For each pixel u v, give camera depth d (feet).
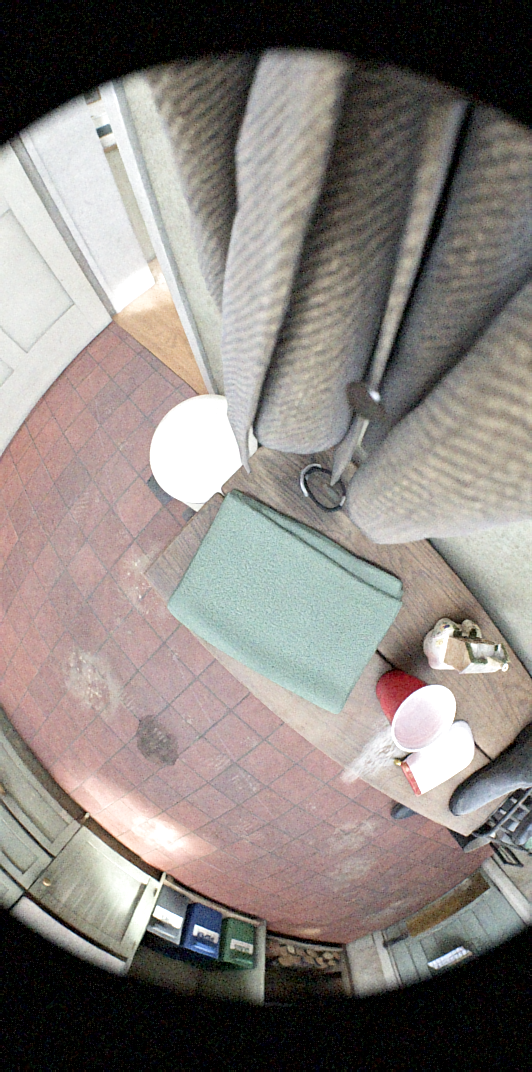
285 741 2.623
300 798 2.492
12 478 3.051
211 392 2.546
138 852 2.228
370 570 1.302
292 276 0.198
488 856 2.016
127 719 2.632
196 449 1.722
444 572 1.353
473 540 1.144
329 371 0.357
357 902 2.016
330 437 0.520
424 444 0.276
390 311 0.189
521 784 0.867
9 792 1.469
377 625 1.248
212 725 2.650
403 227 0.178
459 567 1.430
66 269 2.047
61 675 2.679
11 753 2.006
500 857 1.413
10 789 1.523
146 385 3.197
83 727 2.582
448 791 1.144
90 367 3.280
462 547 1.268
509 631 1.346
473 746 1.157
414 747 0.886
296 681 1.199
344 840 2.350
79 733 2.564
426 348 0.290
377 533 0.486
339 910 1.977
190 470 1.722
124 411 3.151
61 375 3.279
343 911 1.963
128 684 2.699
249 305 0.301
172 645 2.774
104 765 2.505
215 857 2.284
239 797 2.492
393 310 0.186
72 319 2.750
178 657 2.760
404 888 2.036
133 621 2.805
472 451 0.217
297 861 2.283
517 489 0.191
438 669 1.280
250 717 2.664
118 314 3.412
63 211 1.334
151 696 2.684
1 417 2.708
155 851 2.257
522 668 1.258
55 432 3.135
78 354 3.333
